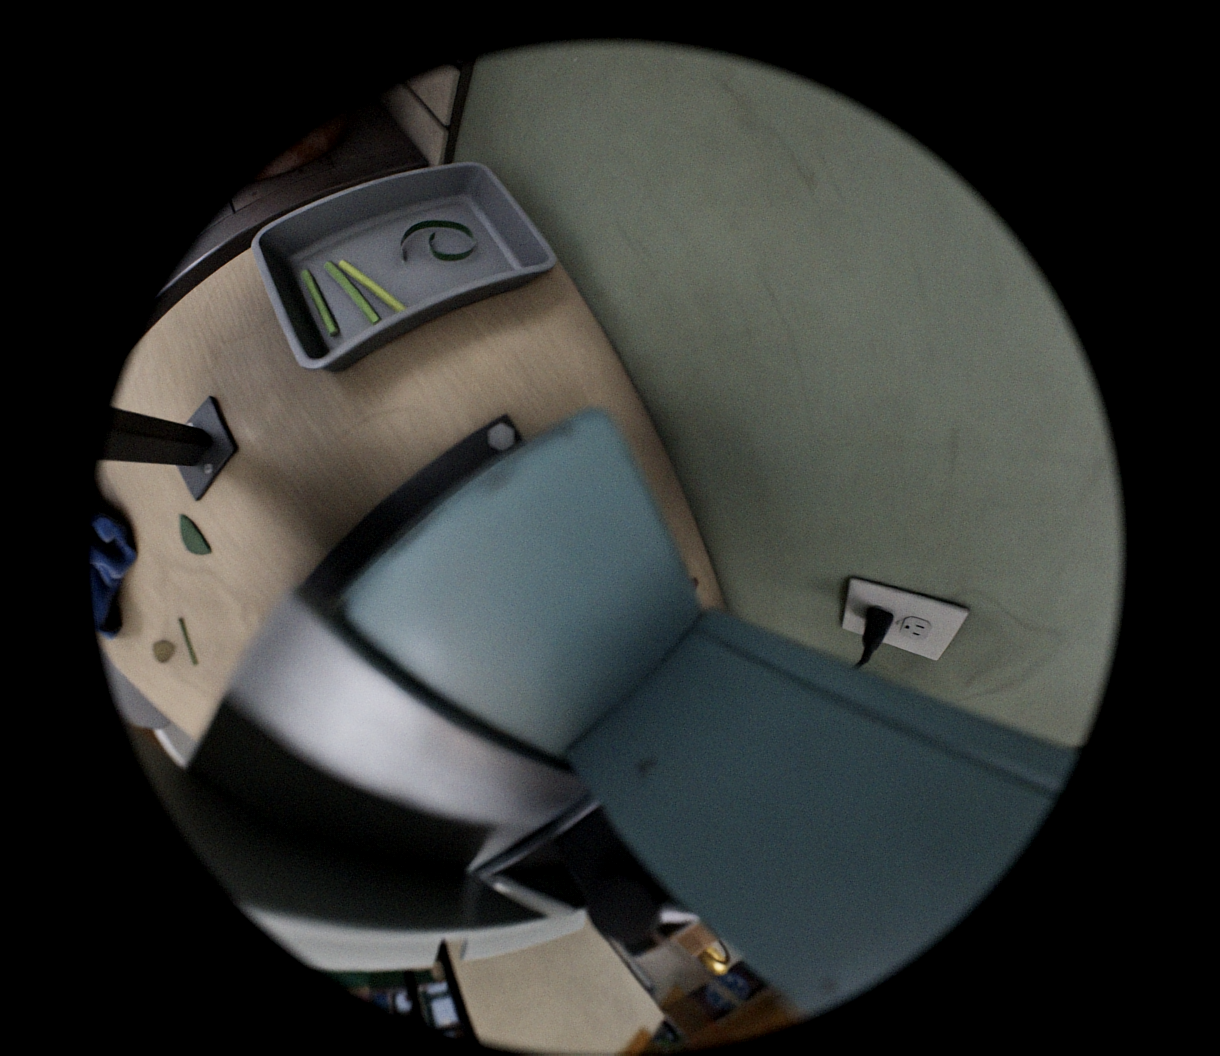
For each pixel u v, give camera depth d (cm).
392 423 14.7
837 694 6.1
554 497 7.3
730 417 19.9
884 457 11.7
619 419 24.7
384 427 14.4
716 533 32.1
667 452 29.0
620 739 8.8
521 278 14.3
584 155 6.6
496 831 7.4
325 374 10.5
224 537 7.7
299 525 11.9
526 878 8.0
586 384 22.1
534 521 7.1
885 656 19.5
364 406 13.1
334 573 13.6
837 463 15.0
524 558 7.2
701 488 28.9
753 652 9.1
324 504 12.9
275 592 11.1
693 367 18.9
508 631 7.3
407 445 15.7
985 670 8.3
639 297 16.6
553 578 7.7
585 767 8.4
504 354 17.7
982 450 5.5
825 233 5.1
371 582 5.2
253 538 9.5
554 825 9.9
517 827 7.9
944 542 10.1
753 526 26.4
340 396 11.8
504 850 8.8
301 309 7.0
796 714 6.5
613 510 8.4
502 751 7.0
